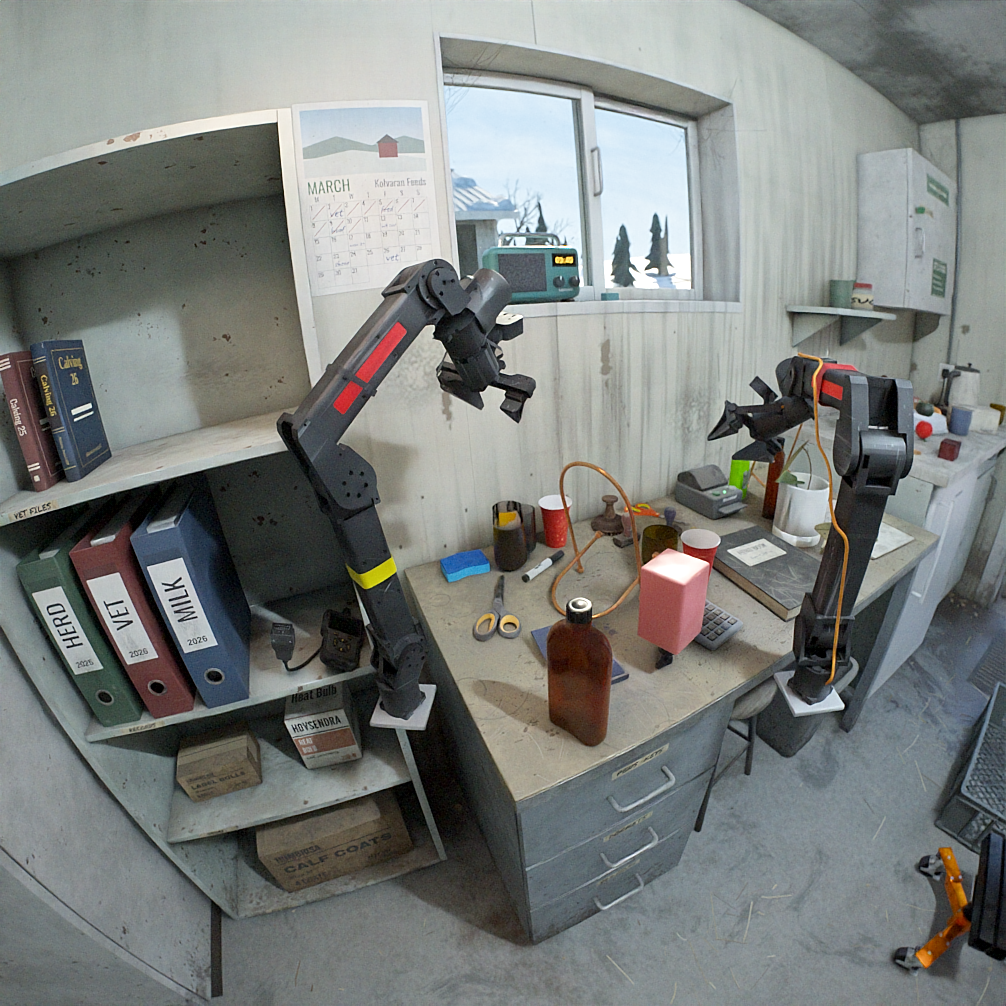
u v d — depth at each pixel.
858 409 0.436
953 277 1.374
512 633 0.812
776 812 1.075
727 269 1.211
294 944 0.848
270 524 0.908
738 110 0.989
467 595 0.955
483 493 1.094
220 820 0.767
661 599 0.642
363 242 0.799
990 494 1.535
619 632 0.803
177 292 0.688
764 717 1.281
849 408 0.444
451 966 0.820
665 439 1.264
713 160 1.113
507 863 0.800
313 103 0.661
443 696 1.031
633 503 1.294
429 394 0.962
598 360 1.094
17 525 0.534
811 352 1.420
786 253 1.226
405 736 0.829
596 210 1.073
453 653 0.791
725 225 1.163
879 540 0.961
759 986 0.675
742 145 1.034
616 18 0.785
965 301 1.446
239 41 0.560
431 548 1.089
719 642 0.728
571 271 1.022
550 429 1.107
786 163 1.112
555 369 1.058
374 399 0.920
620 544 1.073
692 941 0.810
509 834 0.683
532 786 0.538
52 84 0.444
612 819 0.686
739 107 0.987
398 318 0.493
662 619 0.651
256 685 0.715
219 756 0.824
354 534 0.526
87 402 0.593
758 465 1.481
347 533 0.521
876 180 1.189
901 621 1.180
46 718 0.564
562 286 1.011
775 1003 0.631
